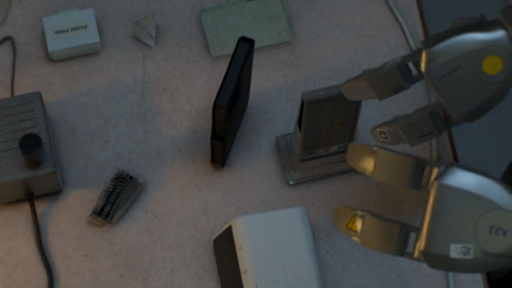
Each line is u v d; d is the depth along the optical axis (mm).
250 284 1149
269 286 1146
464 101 1016
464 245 886
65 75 1323
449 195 886
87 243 1243
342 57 1334
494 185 882
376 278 1229
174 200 1263
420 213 1258
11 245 1242
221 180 1273
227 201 1263
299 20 1353
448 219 887
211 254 1239
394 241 913
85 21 1319
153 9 1358
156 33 1346
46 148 1212
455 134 2246
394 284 1226
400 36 1345
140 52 1336
